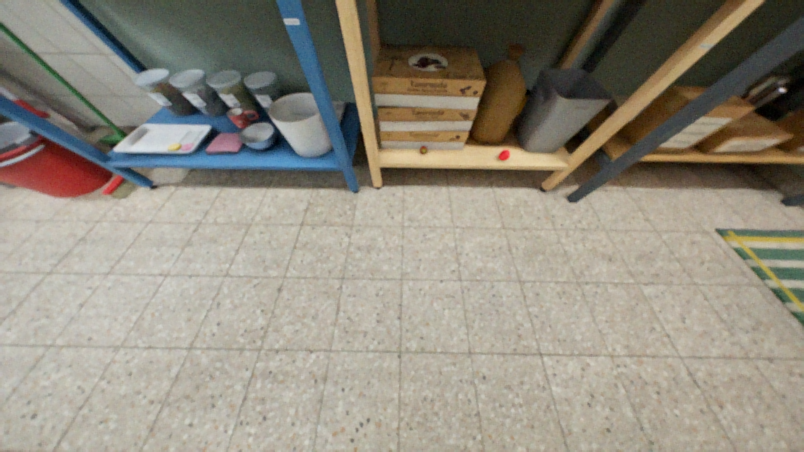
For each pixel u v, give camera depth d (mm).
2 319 703
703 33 474
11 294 746
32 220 917
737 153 823
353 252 847
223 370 633
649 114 785
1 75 974
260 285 772
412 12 798
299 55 487
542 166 860
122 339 675
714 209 984
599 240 888
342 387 614
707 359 660
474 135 910
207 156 869
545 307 740
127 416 576
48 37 884
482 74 663
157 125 943
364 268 811
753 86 861
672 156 810
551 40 869
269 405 591
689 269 822
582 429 570
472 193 1023
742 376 638
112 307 726
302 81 1034
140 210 950
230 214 943
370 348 668
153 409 584
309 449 544
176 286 768
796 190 1008
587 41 870
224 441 551
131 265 809
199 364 641
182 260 822
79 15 778
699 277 805
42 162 846
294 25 437
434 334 691
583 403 600
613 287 781
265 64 968
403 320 713
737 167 1142
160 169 1092
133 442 549
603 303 750
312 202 984
